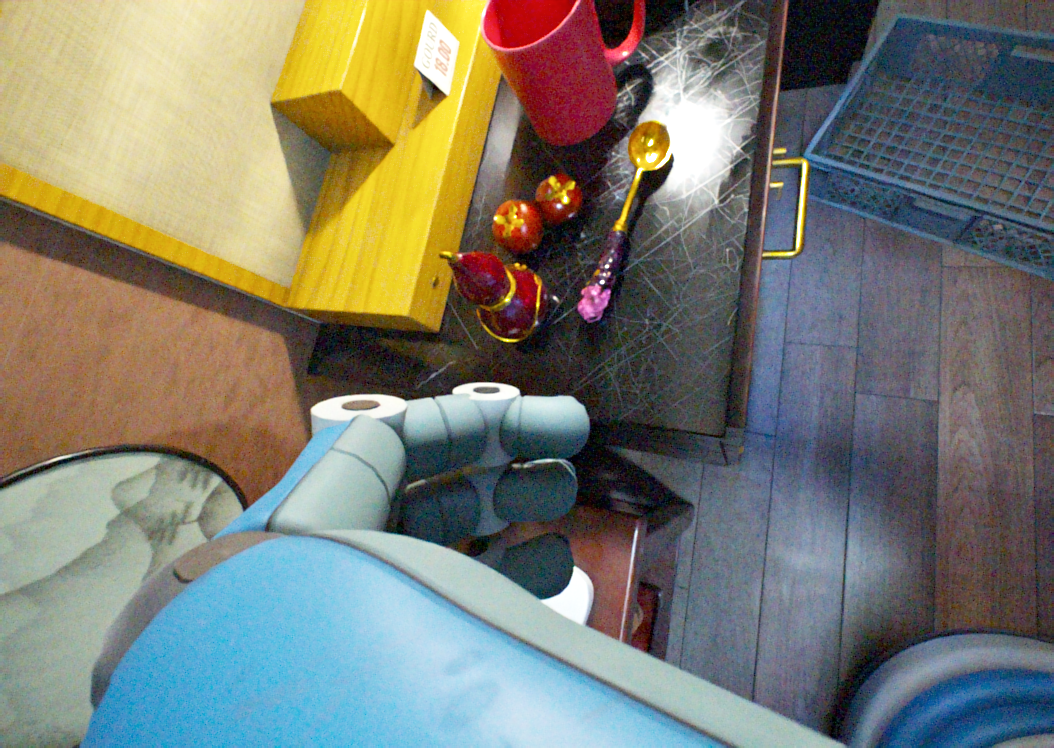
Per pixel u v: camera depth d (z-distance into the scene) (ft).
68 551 0.858
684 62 1.208
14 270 0.870
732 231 1.045
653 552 1.733
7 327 0.869
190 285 1.144
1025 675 2.259
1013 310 3.084
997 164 3.330
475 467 0.556
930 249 3.354
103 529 0.903
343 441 0.334
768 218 3.856
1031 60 3.129
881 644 2.911
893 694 2.540
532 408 0.504
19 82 0.834
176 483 1.013
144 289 1.058
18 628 0.806
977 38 3.200
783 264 3.718
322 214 1.381
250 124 1.212
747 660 3.152
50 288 0.917
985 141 3.374
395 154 1.324
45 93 0.865
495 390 0.524
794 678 3.031
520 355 1.172
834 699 2.929
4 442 0.879
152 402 1.094
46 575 0.833
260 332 1.320
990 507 2.879
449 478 0.529
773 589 3.197
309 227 1.388
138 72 0.989
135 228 0.994
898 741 2.340
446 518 0.504
